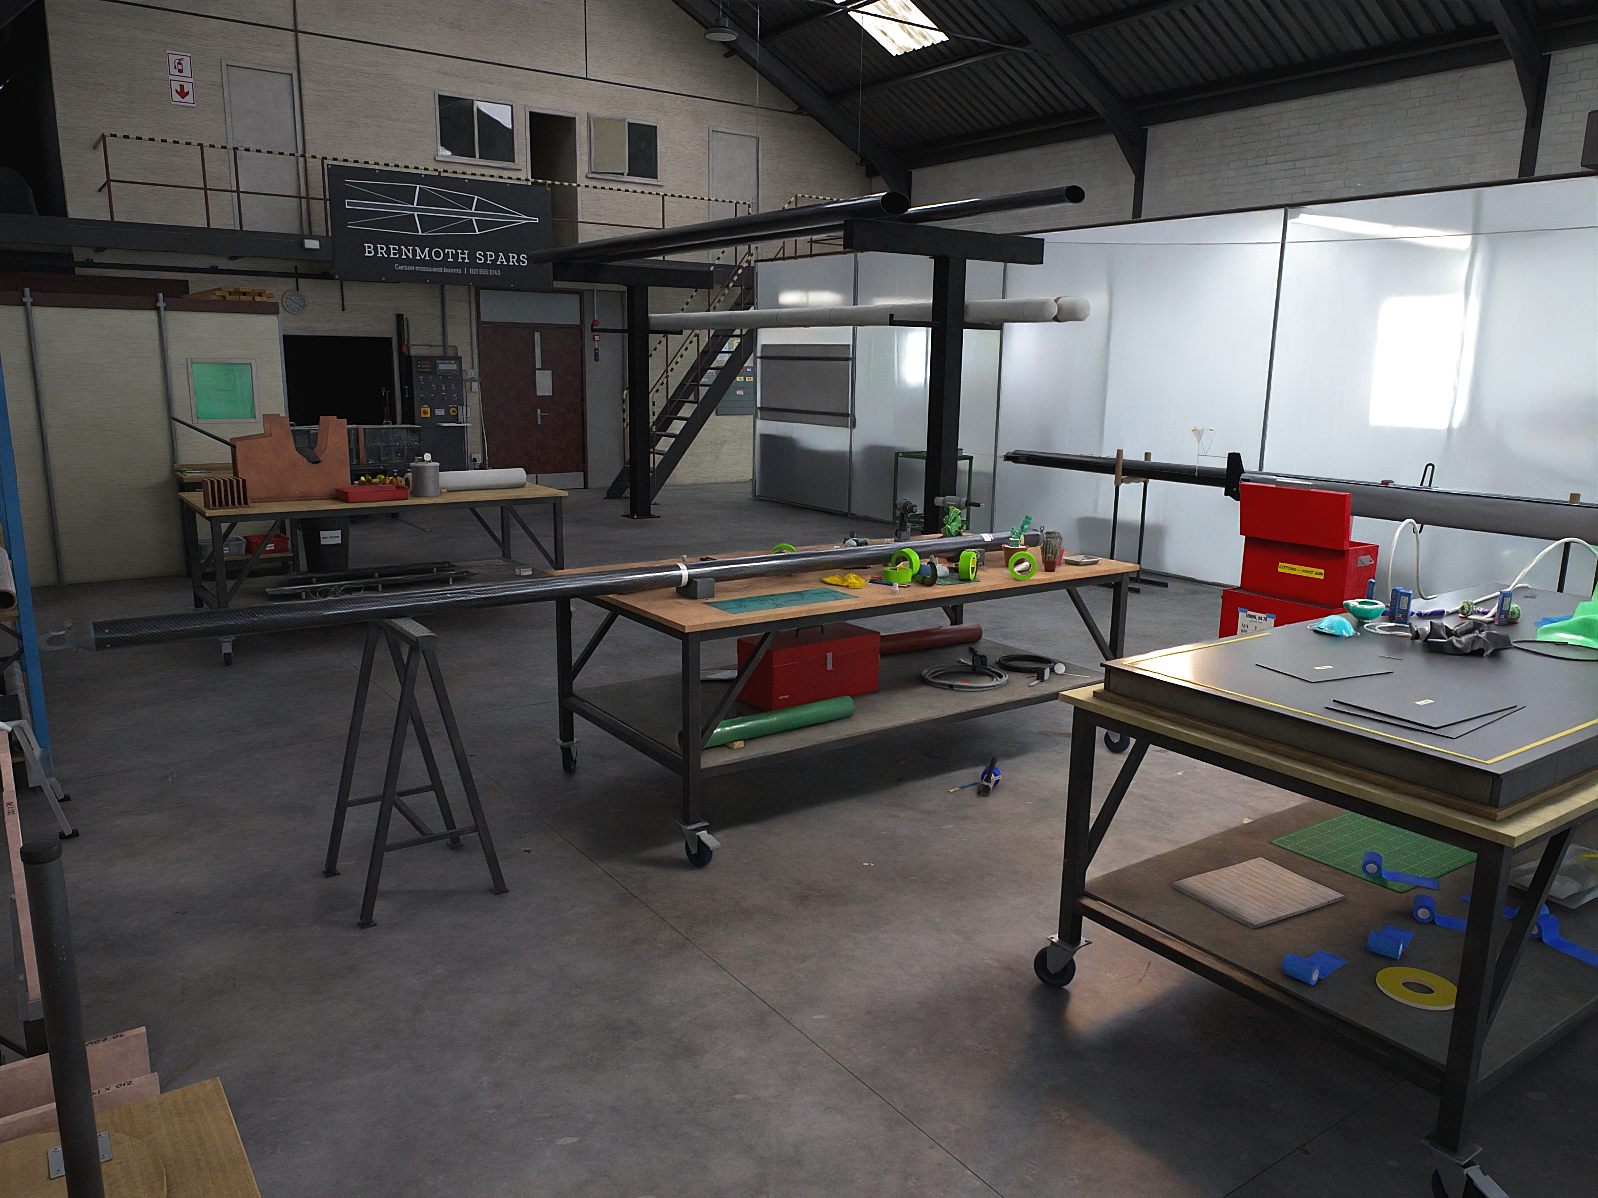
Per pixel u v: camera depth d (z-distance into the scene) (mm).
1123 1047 3182
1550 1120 2903
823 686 5015
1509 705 2854
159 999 3337
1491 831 2366
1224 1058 3139
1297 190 12344
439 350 14624
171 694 6281
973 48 13930
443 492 7745
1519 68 10132
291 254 12543
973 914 3934
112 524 9257
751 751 4383
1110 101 13429
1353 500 7028
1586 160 4492
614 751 5495
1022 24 12435
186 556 9450
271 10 12884
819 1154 2733
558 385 15775
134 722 5801
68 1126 1170
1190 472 9074
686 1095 2943
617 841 4477
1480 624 3501
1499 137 10696
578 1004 3348
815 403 14183
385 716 5964
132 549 9370
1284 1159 2743
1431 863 3627
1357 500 7007
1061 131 14700
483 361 15119
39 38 12747
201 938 3686
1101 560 5527
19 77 16161
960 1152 2748
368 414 15426
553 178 15962
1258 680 3080
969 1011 3346
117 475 9216
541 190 13986
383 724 5836
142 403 9226
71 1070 1160
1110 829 4673
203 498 6847
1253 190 12758
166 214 12659
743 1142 2770
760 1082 3001
